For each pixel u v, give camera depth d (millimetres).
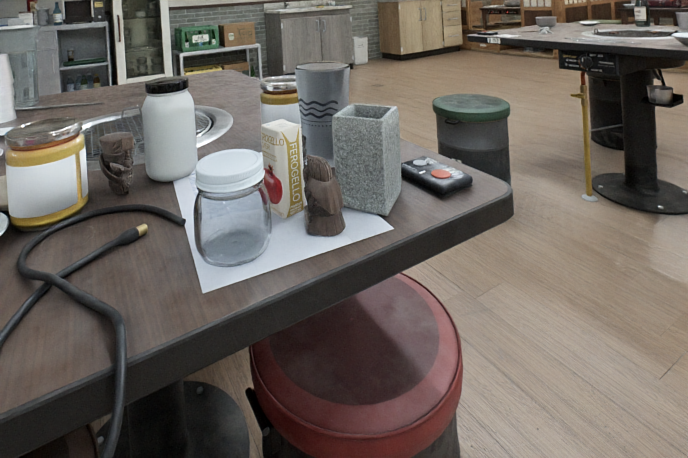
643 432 888
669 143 2387
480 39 2110
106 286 390
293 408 545
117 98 1187
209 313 349
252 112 956
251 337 351
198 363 329
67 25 3644
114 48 3979
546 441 881
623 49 1551
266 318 357
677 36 1466
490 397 982
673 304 1225
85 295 368
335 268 396
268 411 566
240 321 346
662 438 874
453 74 4612
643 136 1812
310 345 628
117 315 337
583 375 1023
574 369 1040
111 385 299
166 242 456
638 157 1824
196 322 340
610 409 939
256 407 591
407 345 618
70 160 511
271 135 494
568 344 1113
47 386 290
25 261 437
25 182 485
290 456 558
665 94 1614
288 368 595
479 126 1770
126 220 508
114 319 334
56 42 3624
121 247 452
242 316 347
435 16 5950
